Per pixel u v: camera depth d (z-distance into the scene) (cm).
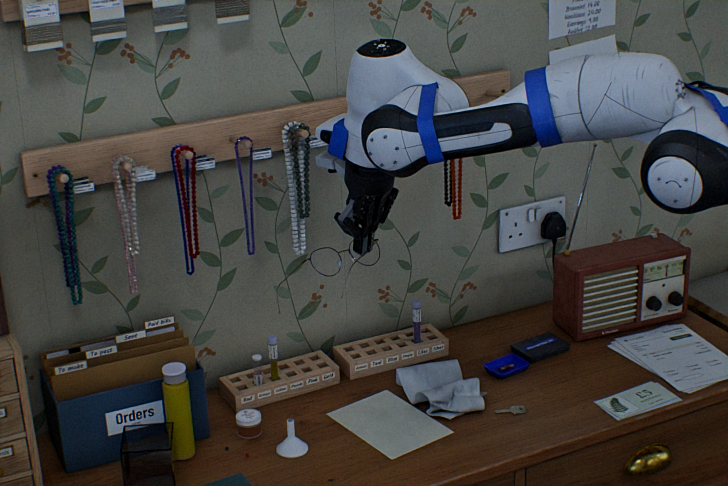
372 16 204.8
